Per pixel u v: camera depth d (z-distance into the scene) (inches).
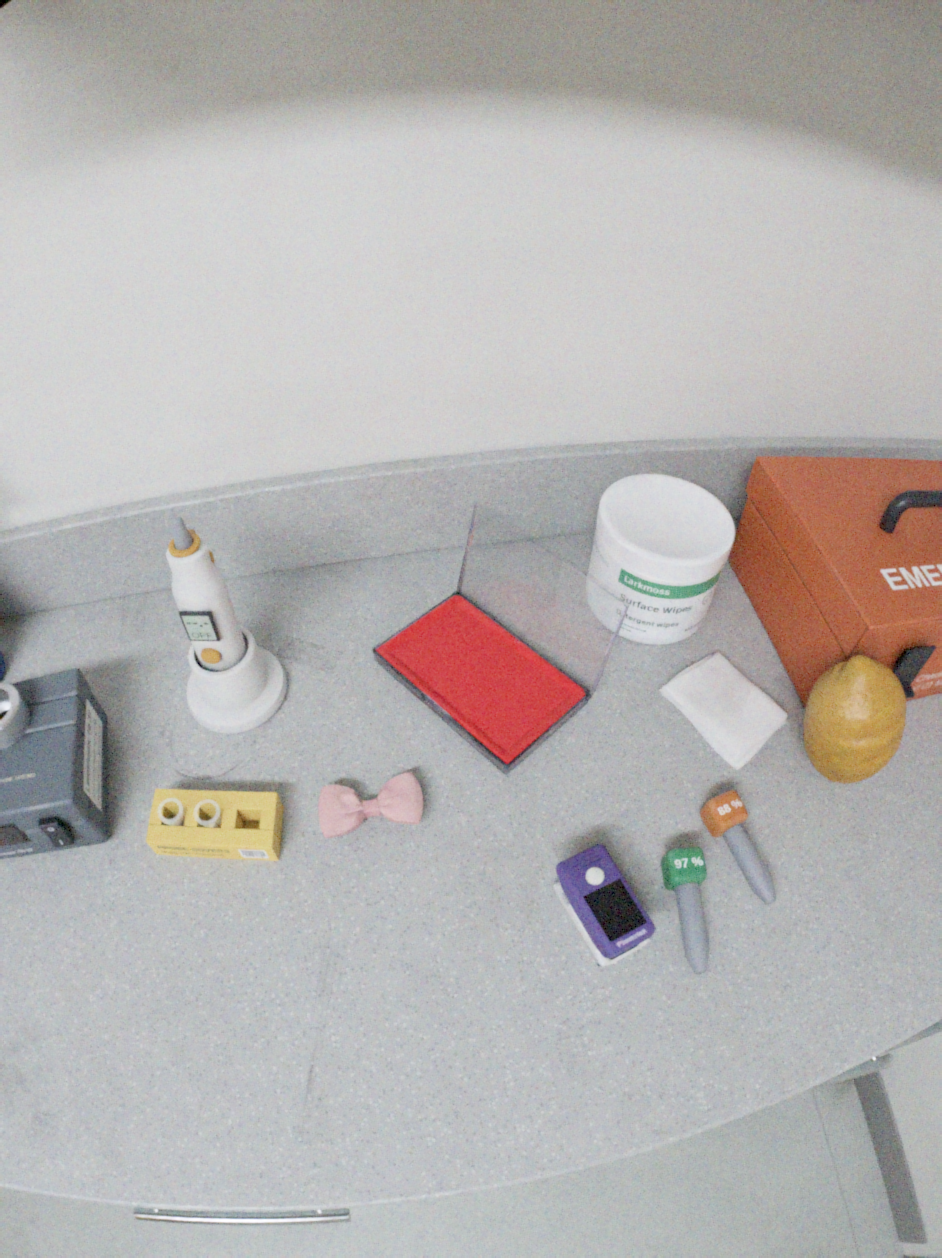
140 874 16.15
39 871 15.78
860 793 18.39
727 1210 34.81
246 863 16.66
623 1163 37.97
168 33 10.20
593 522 24.74
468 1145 12.41
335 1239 33.39
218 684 18.21
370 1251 32.99
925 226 17.52
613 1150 12.31
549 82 13.42
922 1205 29.40
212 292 16.12
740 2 11.58
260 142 13.28
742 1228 33.64
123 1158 11.16
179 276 15.47
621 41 12.60
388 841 17.33
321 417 20.03
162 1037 13.42
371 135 13.85
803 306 19.85
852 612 17.27
